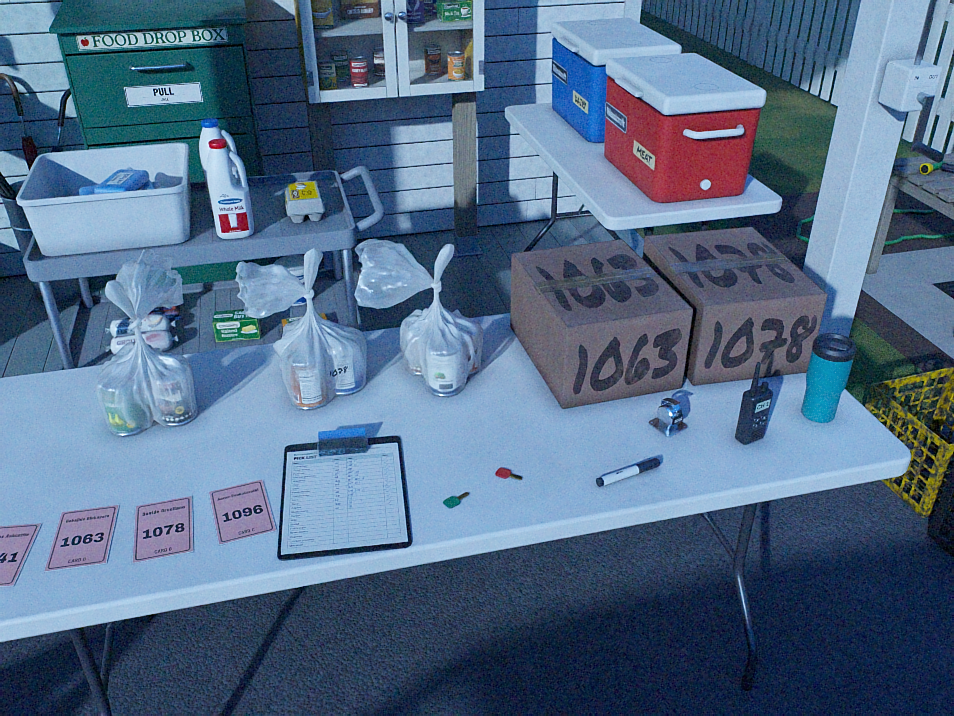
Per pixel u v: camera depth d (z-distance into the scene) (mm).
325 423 1823
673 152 2709
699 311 1854
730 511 2682
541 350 1927
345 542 1524
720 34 7430
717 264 1995
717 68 2888
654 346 1839
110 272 2220
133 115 3187
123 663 2215
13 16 3475
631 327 1797
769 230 4420
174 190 2205
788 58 6535
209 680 2172
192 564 1488
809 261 2724
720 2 7366
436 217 4373
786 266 1984
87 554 1506
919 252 4197
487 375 1973
